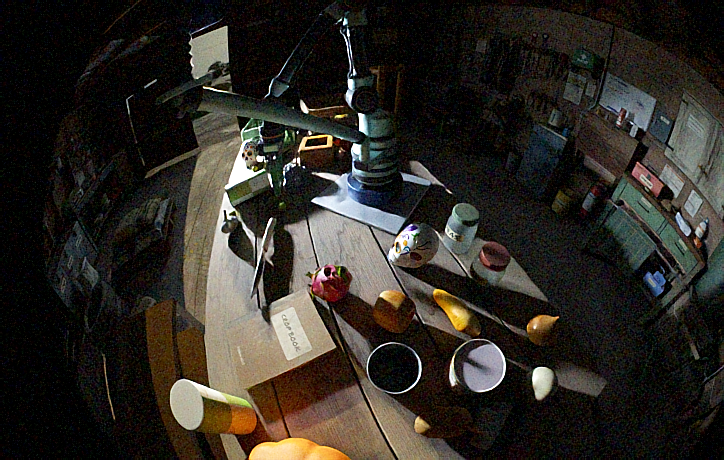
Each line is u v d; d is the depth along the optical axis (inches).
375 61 126.13
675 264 39.59
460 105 119.80
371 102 19.07
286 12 80.08
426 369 14.37
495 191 89.87
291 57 13.83
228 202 25.43
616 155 52.74
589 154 64.06
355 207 25.61
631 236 45.65
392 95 158.68
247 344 13.14
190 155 105.57
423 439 10.60
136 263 40.01
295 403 11.37
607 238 54.55
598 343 42.66
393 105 165.30
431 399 12.76
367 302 17.96
